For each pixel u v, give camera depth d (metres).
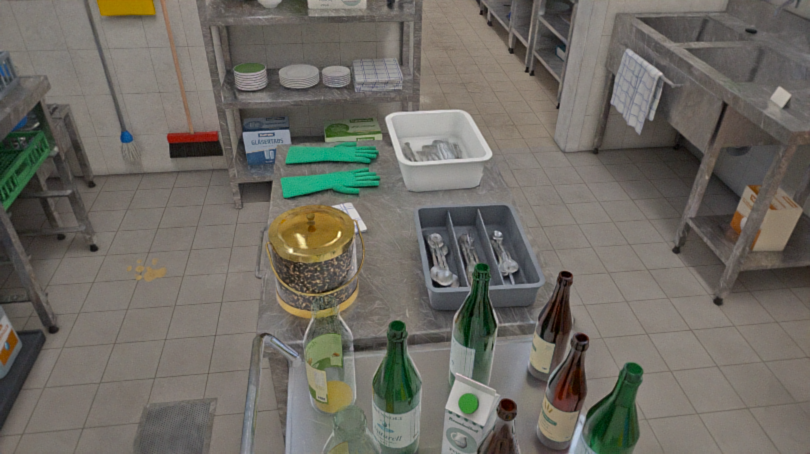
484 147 1.688
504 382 1.154
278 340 1.140
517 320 1.268
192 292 2.595
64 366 2.241
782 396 2.177
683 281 2.709
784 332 2.450
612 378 2.236
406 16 2.656
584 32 3.297
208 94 3.209
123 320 2.447
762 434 2.042
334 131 3.124
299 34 3.083
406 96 2.886
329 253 1.177
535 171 3.521
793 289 2.675
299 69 3.007
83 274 2.683
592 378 2.234
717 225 2.695
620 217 3.133
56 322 2.431
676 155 3.716
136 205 3.154
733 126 2.550
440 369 1.179
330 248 1.182
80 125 3.217
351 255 1.241
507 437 1.052
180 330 2.406
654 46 2.871
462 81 4.681
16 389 2.113
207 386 2.175
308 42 3.114
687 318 2.509
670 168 3.578
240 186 3.329
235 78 2.878
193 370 2.236
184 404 2.105
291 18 2.595
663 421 2.080
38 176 2.679
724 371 2.272
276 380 1.294
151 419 2.051
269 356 1.218
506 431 1.063
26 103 2.188
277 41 3.090
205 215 3.087
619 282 2.696
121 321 2.442
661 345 2.379
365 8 2.703
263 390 2.164
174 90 3.171
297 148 1.867
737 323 2.489
